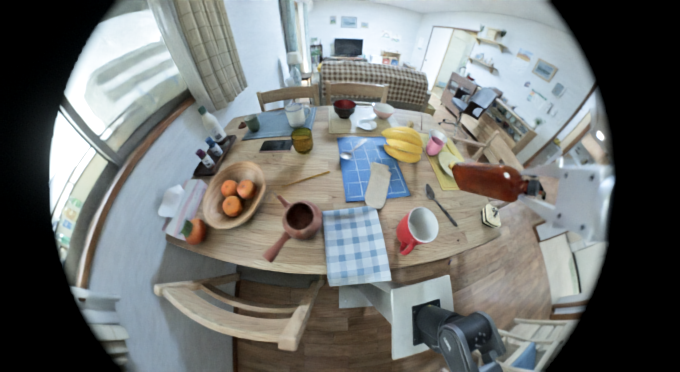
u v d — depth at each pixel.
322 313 0.701
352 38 3.059
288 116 0.549
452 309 0.185
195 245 0.302
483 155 1.574
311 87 0.737
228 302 0.257
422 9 1.793
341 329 0.633
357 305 0.720
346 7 2.329
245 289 0.759
